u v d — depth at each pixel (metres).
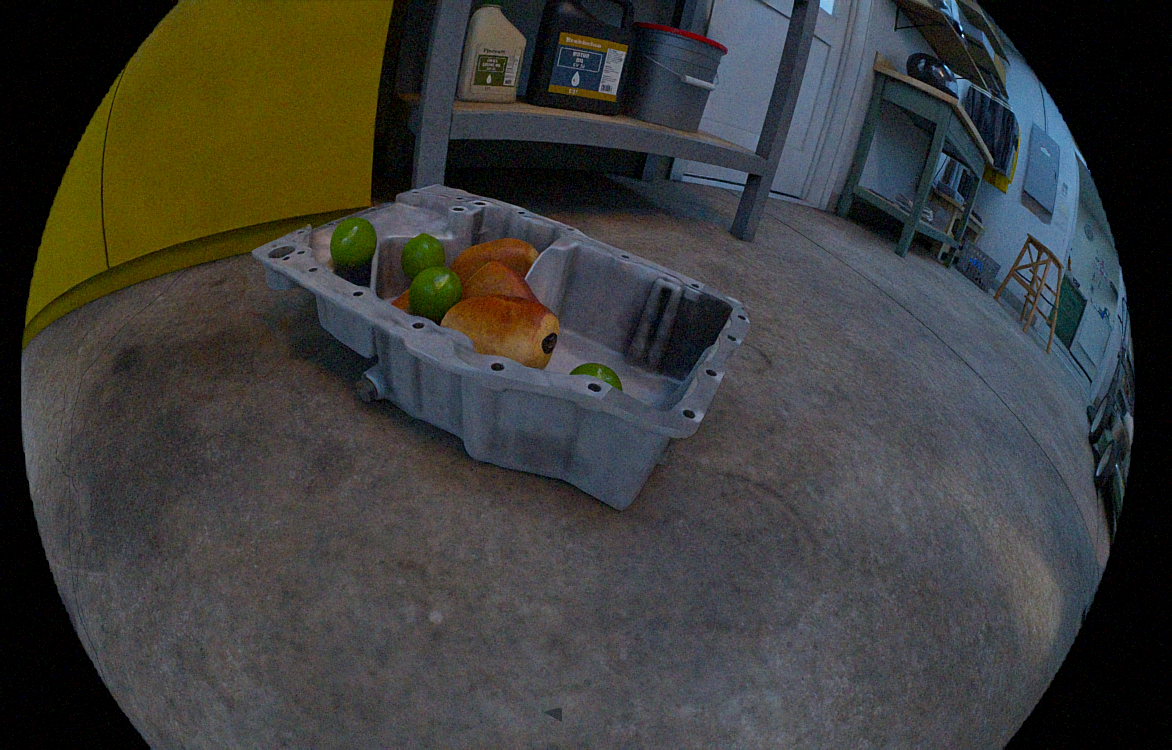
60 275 0.310
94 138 0.219
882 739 0.216
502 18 0.632
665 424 0.293
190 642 0.189
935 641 0.290
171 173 0.416
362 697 0.216
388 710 0.215
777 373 0.597
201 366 0.395
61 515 0.172
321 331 0.484
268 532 0.286
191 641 0.190
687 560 0.350
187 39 0.264
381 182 0.946
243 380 0.397
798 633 0.304
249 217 0.555
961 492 0.474
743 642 0.296
